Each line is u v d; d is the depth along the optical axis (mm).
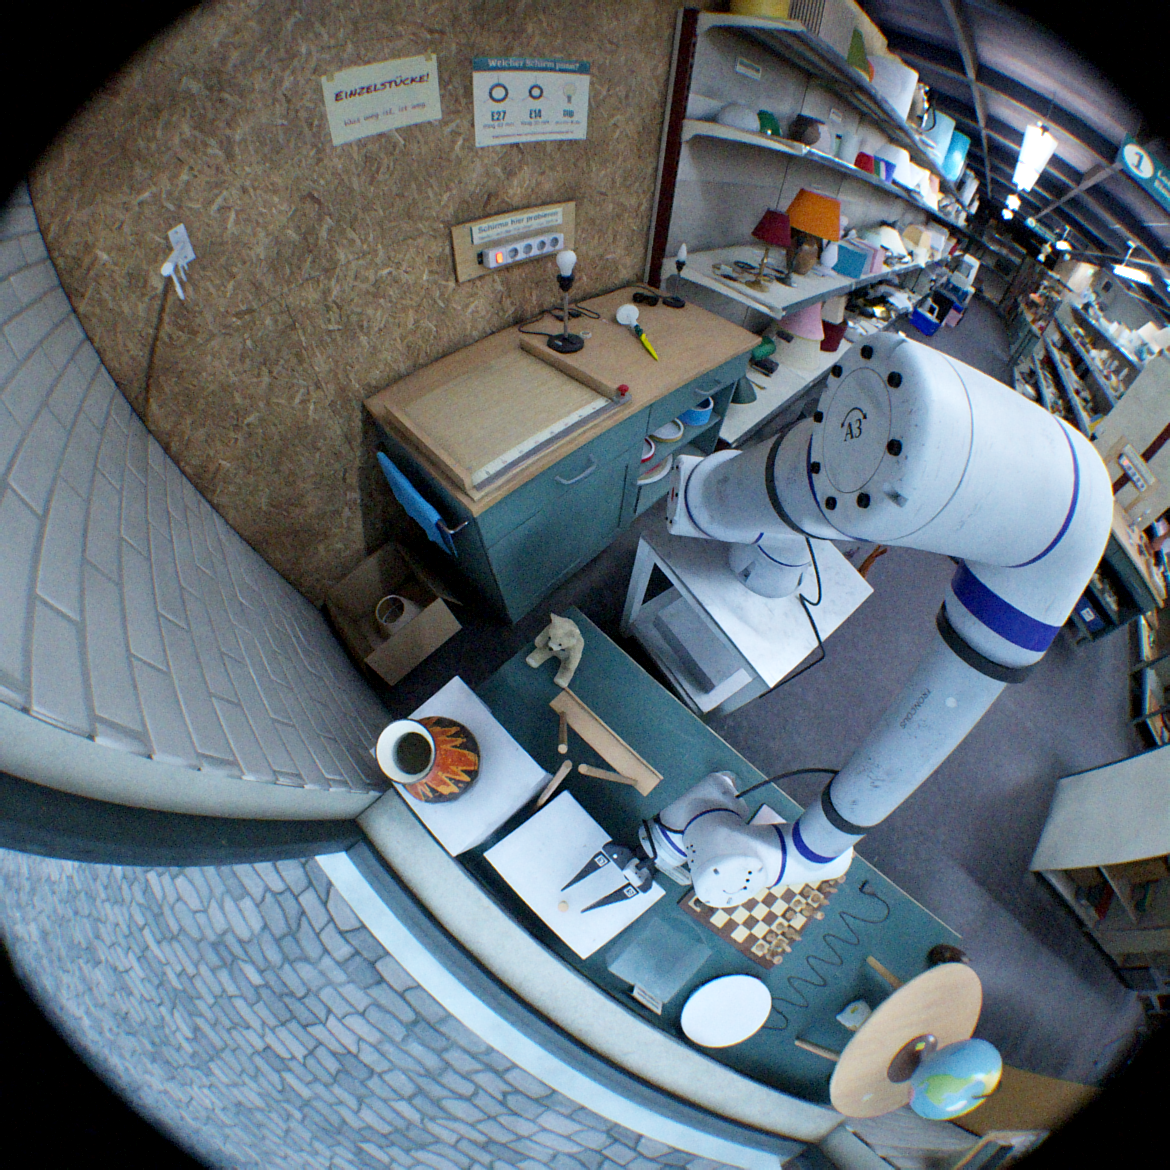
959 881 1121
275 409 877
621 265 1450
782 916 749
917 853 1213
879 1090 281
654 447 1619
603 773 624
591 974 682
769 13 375
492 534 1058
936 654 297
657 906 776
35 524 152
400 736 490
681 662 1369
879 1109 242
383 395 1102
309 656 993
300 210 544
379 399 1092
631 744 966
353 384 1033
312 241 631
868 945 694
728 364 1393
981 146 1780
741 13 407
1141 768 725
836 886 780
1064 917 859
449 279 1013
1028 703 1537
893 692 1567
